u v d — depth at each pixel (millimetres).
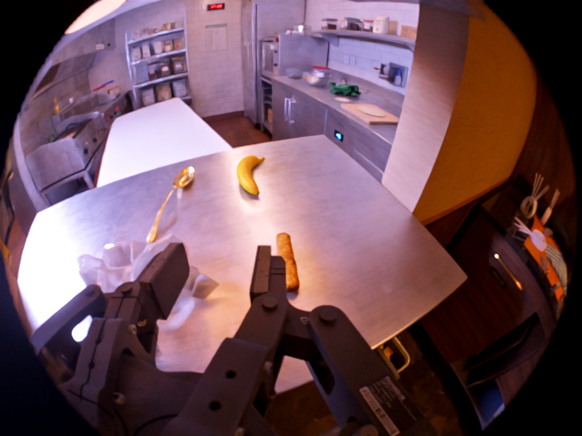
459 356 799
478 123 362
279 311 68
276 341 57
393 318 299
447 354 886
